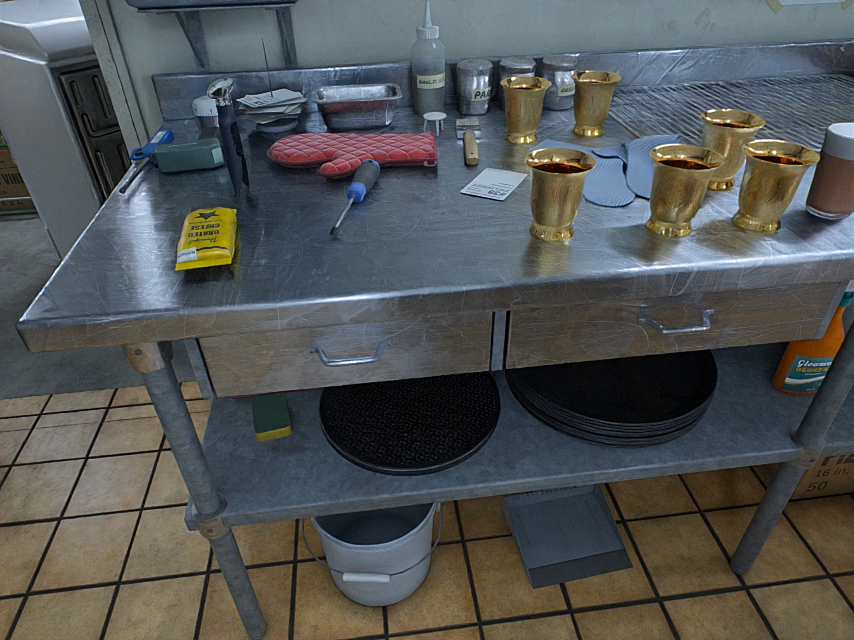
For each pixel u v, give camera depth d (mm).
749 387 1199
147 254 779
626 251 759
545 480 1031
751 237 782
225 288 708
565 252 760
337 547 1146
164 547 1416
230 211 812
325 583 1333
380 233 813
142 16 1158
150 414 1779
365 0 1189
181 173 1003
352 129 1169
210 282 720
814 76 1338
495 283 707
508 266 735
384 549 1132
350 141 1033
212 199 915
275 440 1110
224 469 1057
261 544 1417
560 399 1099
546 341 828
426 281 711
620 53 1272
